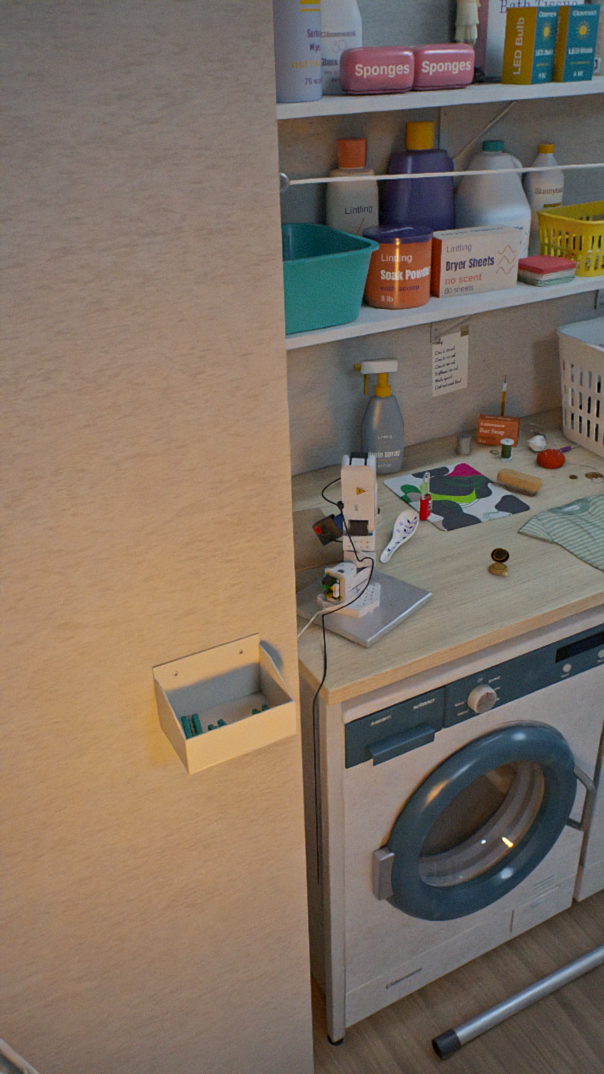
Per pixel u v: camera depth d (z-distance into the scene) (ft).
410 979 6.136
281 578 3.375
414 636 4.848
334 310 5.164
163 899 3.819
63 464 2.774
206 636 3.324
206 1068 4.489
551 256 6.060
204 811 3.709
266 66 2.552
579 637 5.353
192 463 2.986
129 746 3.375
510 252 5.722
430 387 6.905
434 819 5.223
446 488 6.347
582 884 6.720
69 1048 3.941
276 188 2.719
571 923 6.745
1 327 2.515
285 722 3.286
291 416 6.425
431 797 5.175
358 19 4.956
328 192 5.618
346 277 5.080
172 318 2.739
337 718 4.640
